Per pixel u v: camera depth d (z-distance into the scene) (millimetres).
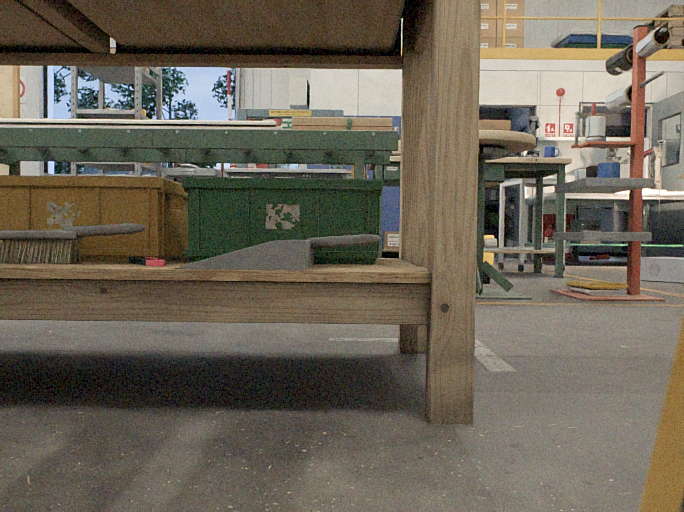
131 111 4676
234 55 1551
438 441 888
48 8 1248
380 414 1020
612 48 8499
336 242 1091
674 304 2804
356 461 806
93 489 709
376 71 8084
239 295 990
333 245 1092
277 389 1178
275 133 2866
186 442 872
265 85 10780
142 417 988
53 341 1670
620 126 10664
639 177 3138
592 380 1282
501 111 10700
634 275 3156
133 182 1216
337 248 1229
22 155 3454
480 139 2878
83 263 1135
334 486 725
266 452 836
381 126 3056
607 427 963
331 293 988
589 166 3142
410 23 1523
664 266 4241
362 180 1213
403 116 1532
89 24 1430
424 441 888
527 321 2178
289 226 1227
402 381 1254
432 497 697
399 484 733
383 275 979
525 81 8073
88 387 1177
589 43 8541
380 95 8094
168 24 1382
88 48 1516
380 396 1135
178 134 2875
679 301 2946
